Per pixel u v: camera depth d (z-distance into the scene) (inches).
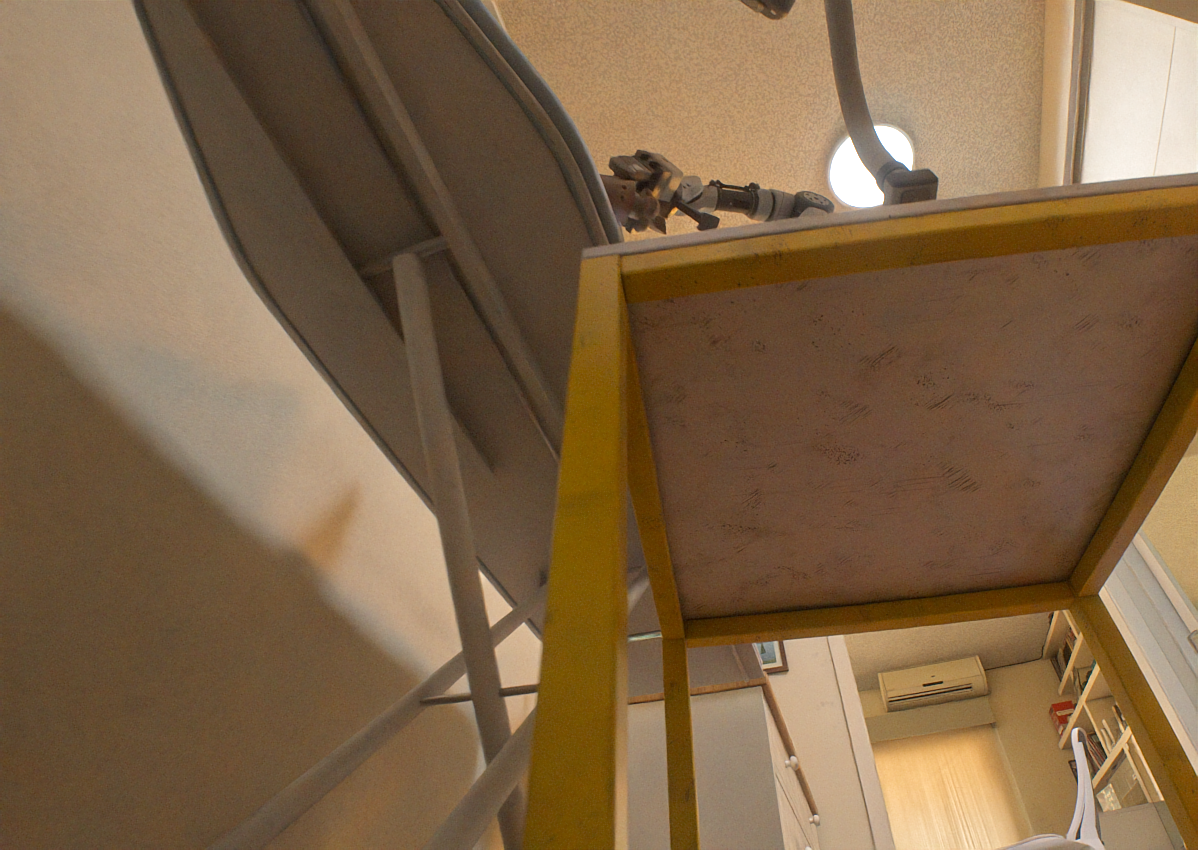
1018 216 14.69
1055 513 23.33
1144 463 20.66
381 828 29.41
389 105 18.79
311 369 33.33
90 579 19.56
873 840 70.43
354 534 33.51
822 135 79.66
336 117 19.97
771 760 44.64
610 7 70.45
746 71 74.80
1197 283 16.49
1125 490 21.86
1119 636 23.94
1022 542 24.56
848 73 24.23
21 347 19.00
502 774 14.26
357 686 30.67
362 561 33.58
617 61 74.42
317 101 19.62
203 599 23.63
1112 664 23.24
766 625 27.60
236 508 26.35
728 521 23.81
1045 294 16.95
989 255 15.16
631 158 30.97
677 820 22.33
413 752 33.38
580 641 8.42
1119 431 20.39
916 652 194.63
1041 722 177.48
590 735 7.45
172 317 25.32
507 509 33.09
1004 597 26.35
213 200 21.87
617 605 8.81
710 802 43.96
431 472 21.32
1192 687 68.47
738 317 17.76
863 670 200.19
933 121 77.82
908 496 22.73
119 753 18.86
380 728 19.05
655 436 20.91
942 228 14.83
